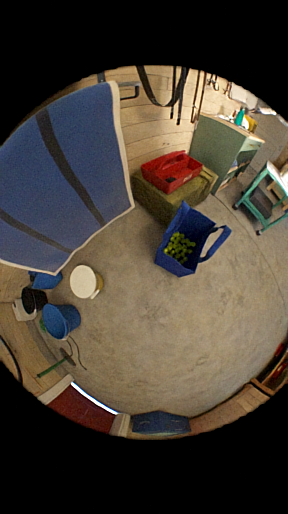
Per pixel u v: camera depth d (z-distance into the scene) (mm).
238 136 391
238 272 914
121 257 956
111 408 400
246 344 699
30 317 650
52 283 787
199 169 666
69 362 633
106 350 737
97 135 202
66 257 563
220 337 759
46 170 178
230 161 652
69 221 416
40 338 650
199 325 805
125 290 887
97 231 624
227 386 510
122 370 677
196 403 452
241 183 1245
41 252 381
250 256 952
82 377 589
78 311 821
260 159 1109
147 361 717
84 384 548
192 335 782
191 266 669
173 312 841
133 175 777
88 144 213
